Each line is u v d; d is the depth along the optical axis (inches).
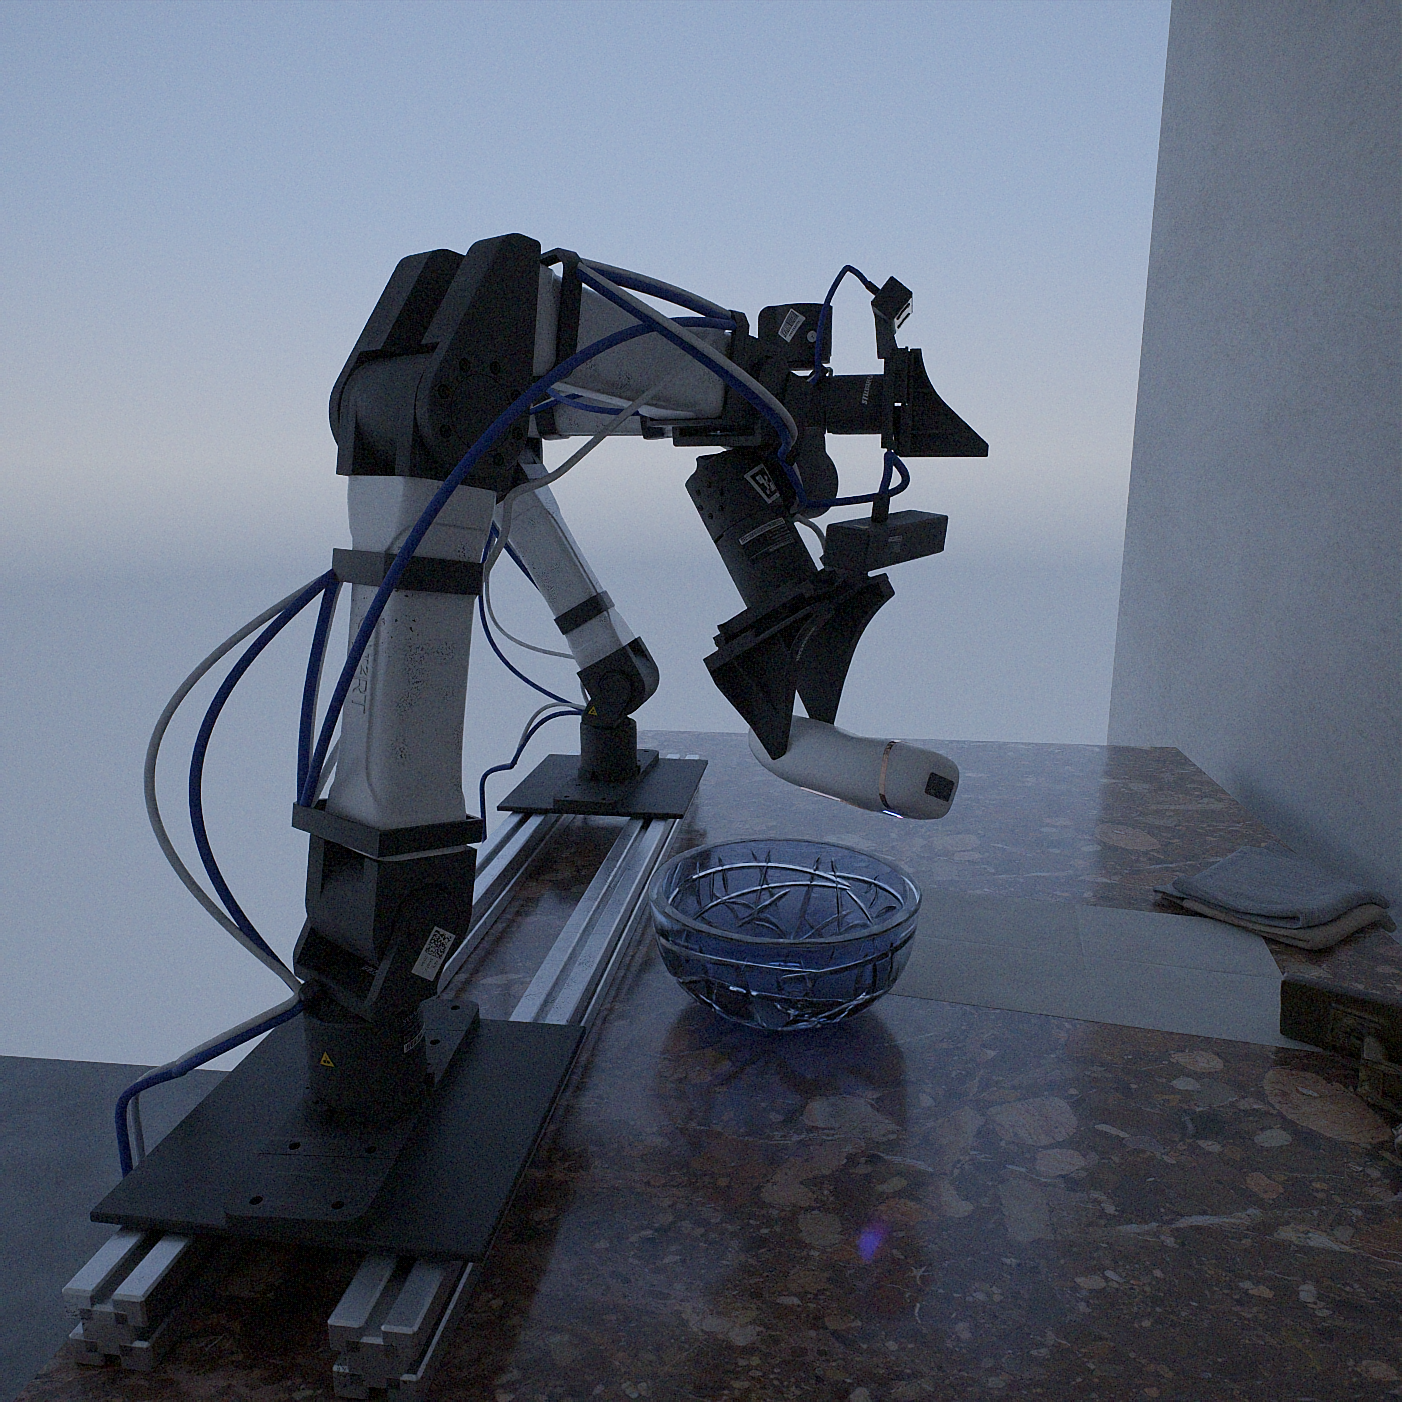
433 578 20.78
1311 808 47.06
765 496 28.35
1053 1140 24.43
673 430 29.29
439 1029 25.13
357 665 19.99
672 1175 23.28
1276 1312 19.50
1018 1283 20.21
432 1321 17.97
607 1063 27.60
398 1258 18.83
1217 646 58.59
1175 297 67.01
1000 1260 20.79
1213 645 59.19
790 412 27.66
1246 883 37.38
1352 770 43.54
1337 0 46.37
